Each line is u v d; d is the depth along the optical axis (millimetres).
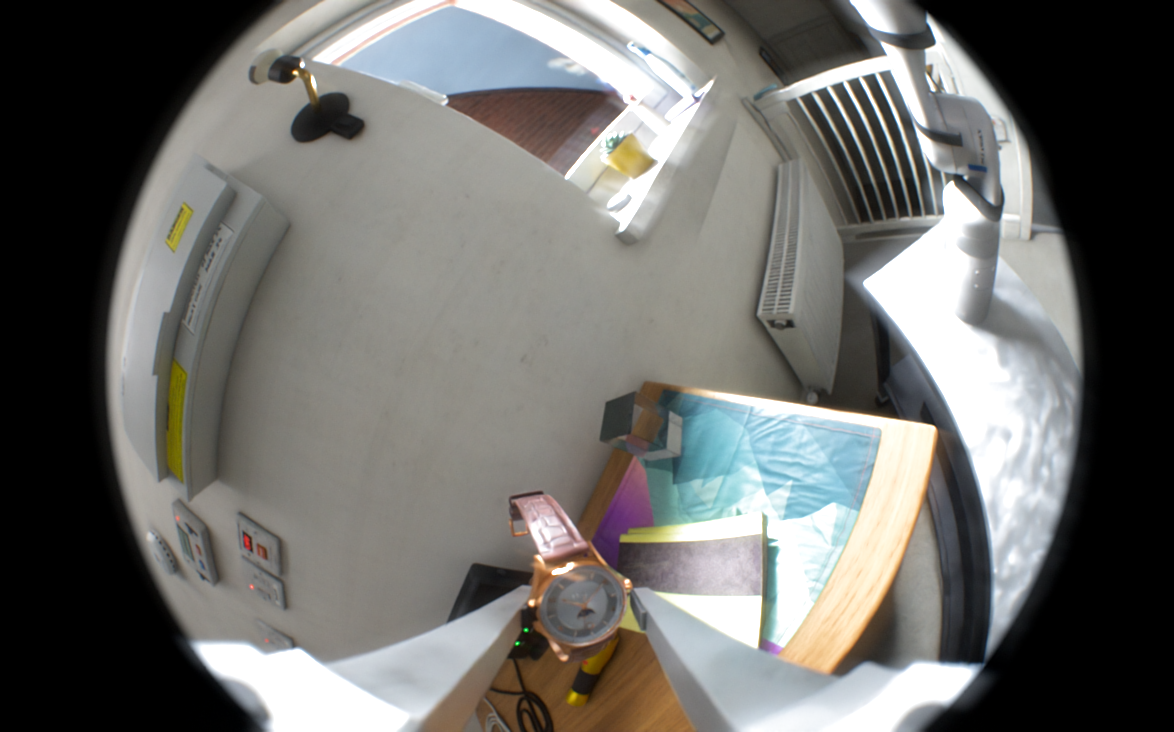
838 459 175
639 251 432
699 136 502
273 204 155
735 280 567
